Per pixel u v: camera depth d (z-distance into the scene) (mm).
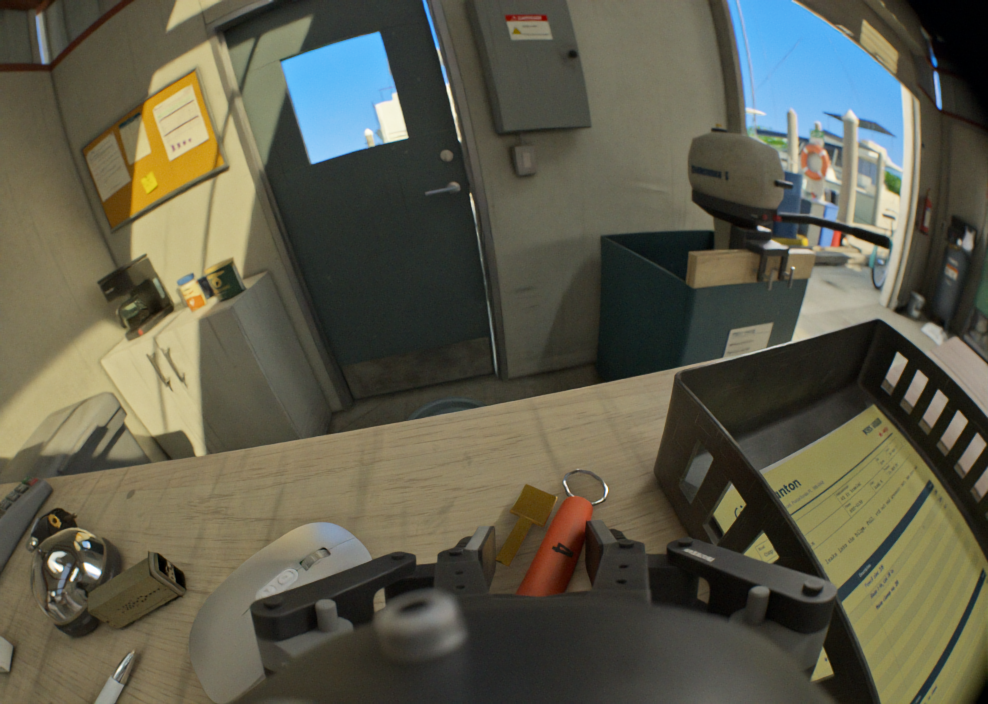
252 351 1233
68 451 621
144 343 1175
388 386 1921
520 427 218
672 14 633
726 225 785
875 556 62
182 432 1475
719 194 710
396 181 1284
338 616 81
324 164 1225
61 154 867
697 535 120
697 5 553
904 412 89
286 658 63
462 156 1220
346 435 250
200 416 1415
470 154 1168
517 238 1387
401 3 795
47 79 606
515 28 758
